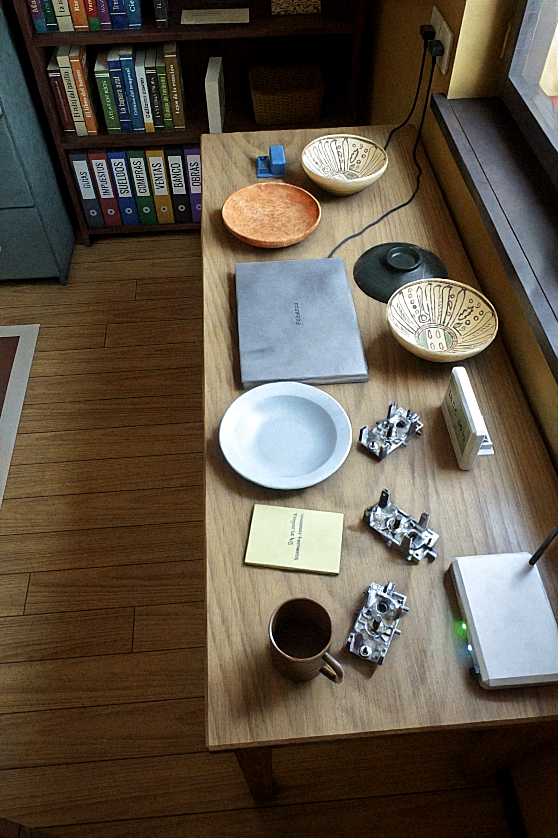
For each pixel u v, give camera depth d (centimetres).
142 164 236.0
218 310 128.9
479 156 133.6
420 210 149.2
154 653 160.4
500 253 116.9
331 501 101.6
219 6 213.7
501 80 140.7
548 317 103.9
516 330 119.4
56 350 225.1
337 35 232.1
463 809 139.3
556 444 106.7
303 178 157.7
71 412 208.0
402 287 119.5
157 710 152.2
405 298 120.8
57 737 148.8
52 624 165.1
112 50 214.4
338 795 141.1
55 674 157.5
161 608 167.5
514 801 134.1
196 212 253.6
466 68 143.9
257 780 118.4
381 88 212.6
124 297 241.8
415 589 92.5
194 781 143.0
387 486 103.2
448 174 151.6
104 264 253.8
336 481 103.9
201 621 165.3
